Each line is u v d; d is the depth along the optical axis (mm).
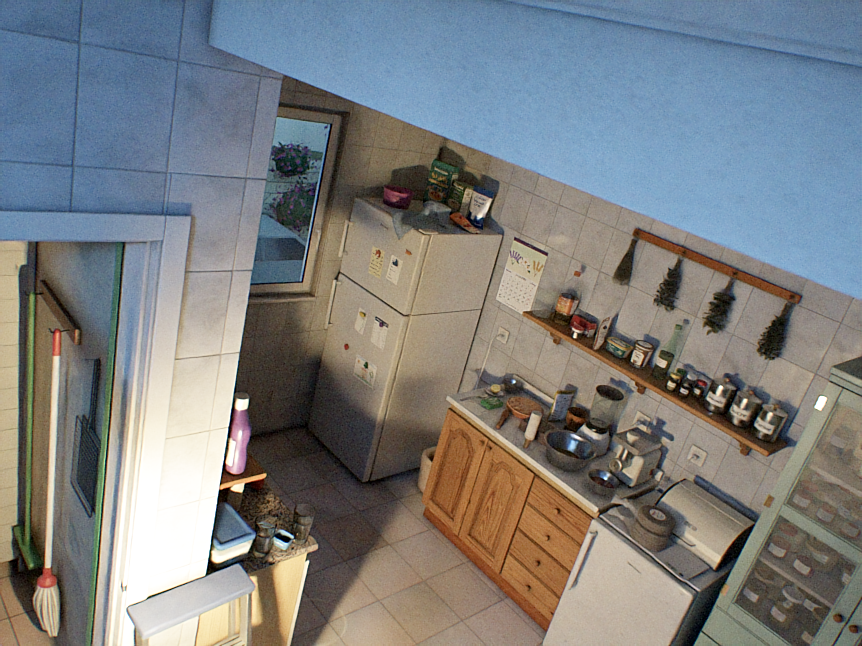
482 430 3908
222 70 1605
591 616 3345
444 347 4425
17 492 3093
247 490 2827
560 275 4088
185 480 2059
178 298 1770
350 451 4556
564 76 875
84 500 2418
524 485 3685
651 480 3699
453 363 4558
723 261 3376
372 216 4191
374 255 4207
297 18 1292
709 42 739
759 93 706
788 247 698
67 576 2776
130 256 1824
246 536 2420
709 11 717
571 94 870
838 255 665
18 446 3004
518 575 3768
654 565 3084
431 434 4744
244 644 2345
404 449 4620
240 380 4461
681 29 751
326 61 1237
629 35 806
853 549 2640
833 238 667
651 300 3673
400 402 4379
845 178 656
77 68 1415
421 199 4791
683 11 738
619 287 3806
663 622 3062
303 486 4375
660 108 785
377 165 4421
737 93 722
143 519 2003
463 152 4576
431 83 1049
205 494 2133
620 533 3263
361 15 1156
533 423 3620
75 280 2391
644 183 807
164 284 1728
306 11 1270
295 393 4819
